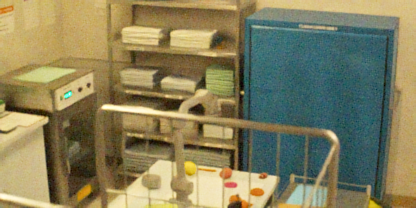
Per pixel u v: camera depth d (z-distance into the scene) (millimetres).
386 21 4548
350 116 4502
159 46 5112
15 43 5148
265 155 4794
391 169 5152
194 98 3254
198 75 5500
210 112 3495
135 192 3509
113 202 3390
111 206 3344
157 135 5287
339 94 4505
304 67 4520
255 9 5148
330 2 4951
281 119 4692
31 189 4552
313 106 4572
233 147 5074
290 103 4650
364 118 4470
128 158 5485
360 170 4580
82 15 5719
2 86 4744
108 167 6026
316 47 4456
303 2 5024
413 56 4844
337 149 1876
